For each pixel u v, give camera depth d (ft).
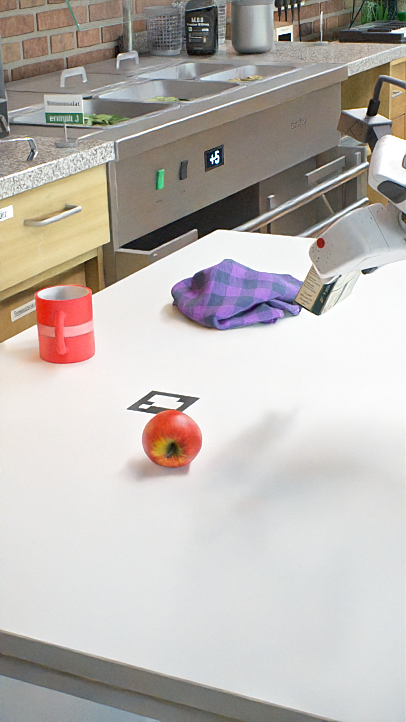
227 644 3.634
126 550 4.180
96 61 11.584
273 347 6.017
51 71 10.988
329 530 4.267
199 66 11.139
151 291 6.942
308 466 4.750
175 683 3.494
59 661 3.672
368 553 4.110
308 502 4.468
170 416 4.705
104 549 4.191
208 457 4.855
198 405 5.355
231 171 9.298
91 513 4.441
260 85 9.784
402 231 4.429
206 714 3.522
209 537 4.247
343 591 3.891
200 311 6.311
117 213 7.962
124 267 7.990
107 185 7.850
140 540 4.242
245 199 10.330
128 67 10.853
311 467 4.741
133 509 4.460
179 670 3.519
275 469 4.735
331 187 10.268
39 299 5.826
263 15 11.610
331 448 4.898
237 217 10.417
